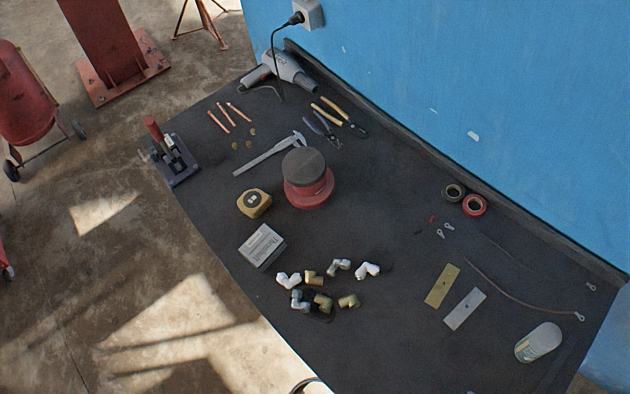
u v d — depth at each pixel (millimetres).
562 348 736
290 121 1226
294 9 1217
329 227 964
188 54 2598
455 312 808
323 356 717
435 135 1104
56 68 2369
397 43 1022
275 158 1116
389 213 1007
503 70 818
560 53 704
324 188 1026
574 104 733
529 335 674
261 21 1598
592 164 766
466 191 1068
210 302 1416
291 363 1269
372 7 1024
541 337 626
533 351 652
